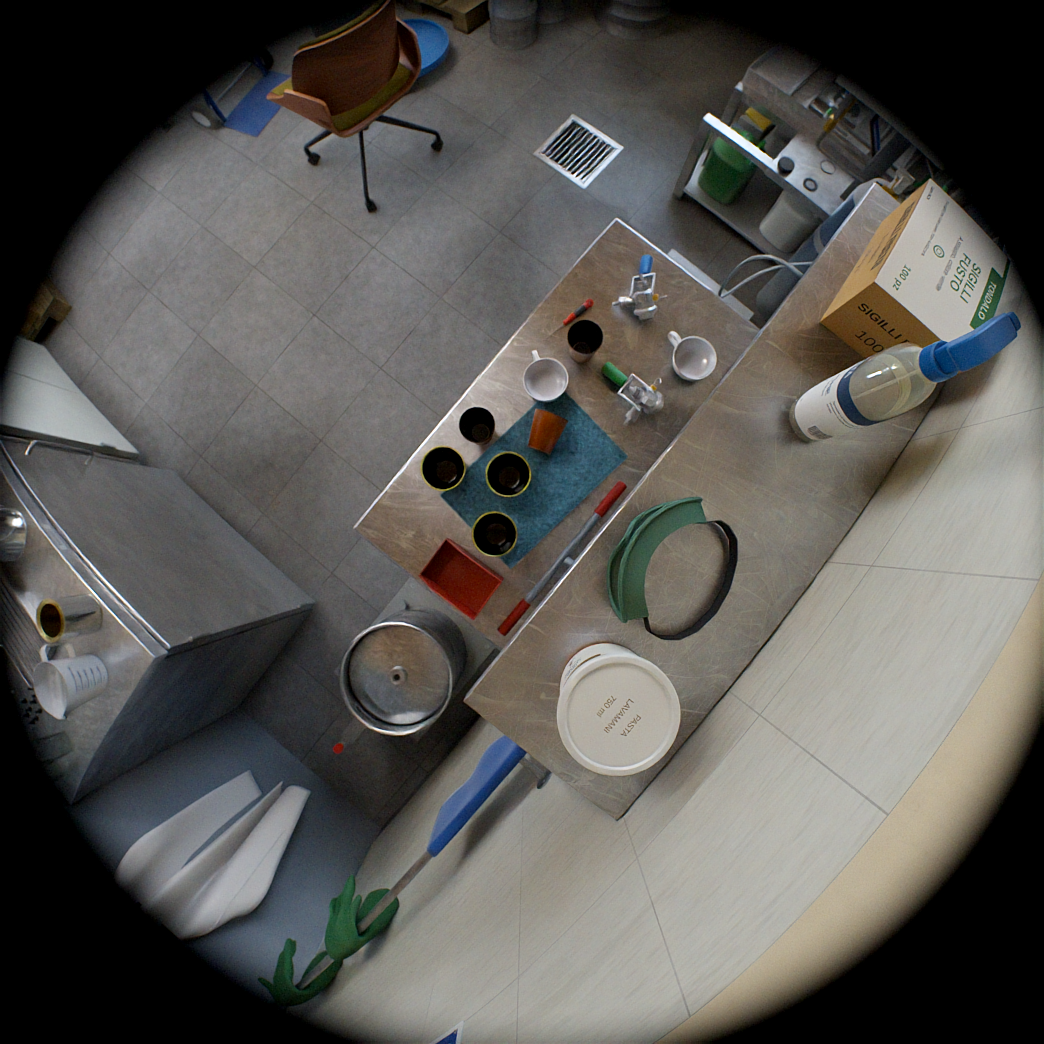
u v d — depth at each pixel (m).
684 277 1.118
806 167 1.556
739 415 0.567
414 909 0.895
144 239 2.015
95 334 2.004
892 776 0.298
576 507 1.104
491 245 2.013
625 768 0.465
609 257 1.119
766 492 0.564
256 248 2.013
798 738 0.407
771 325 0.570
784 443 0.566
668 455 0.565
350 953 0.831
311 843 1.617
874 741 0.333
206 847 1.189
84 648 1.025
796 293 0.571
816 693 0.428
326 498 1.985
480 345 2.002
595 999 0.361
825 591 0.527
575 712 0.467
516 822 0.813
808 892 0.287
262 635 1.615
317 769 1.957
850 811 0.308
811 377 0.568
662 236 2.015
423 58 1.931
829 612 0.495
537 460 1.103
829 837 0.307
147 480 1.691
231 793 1.526
